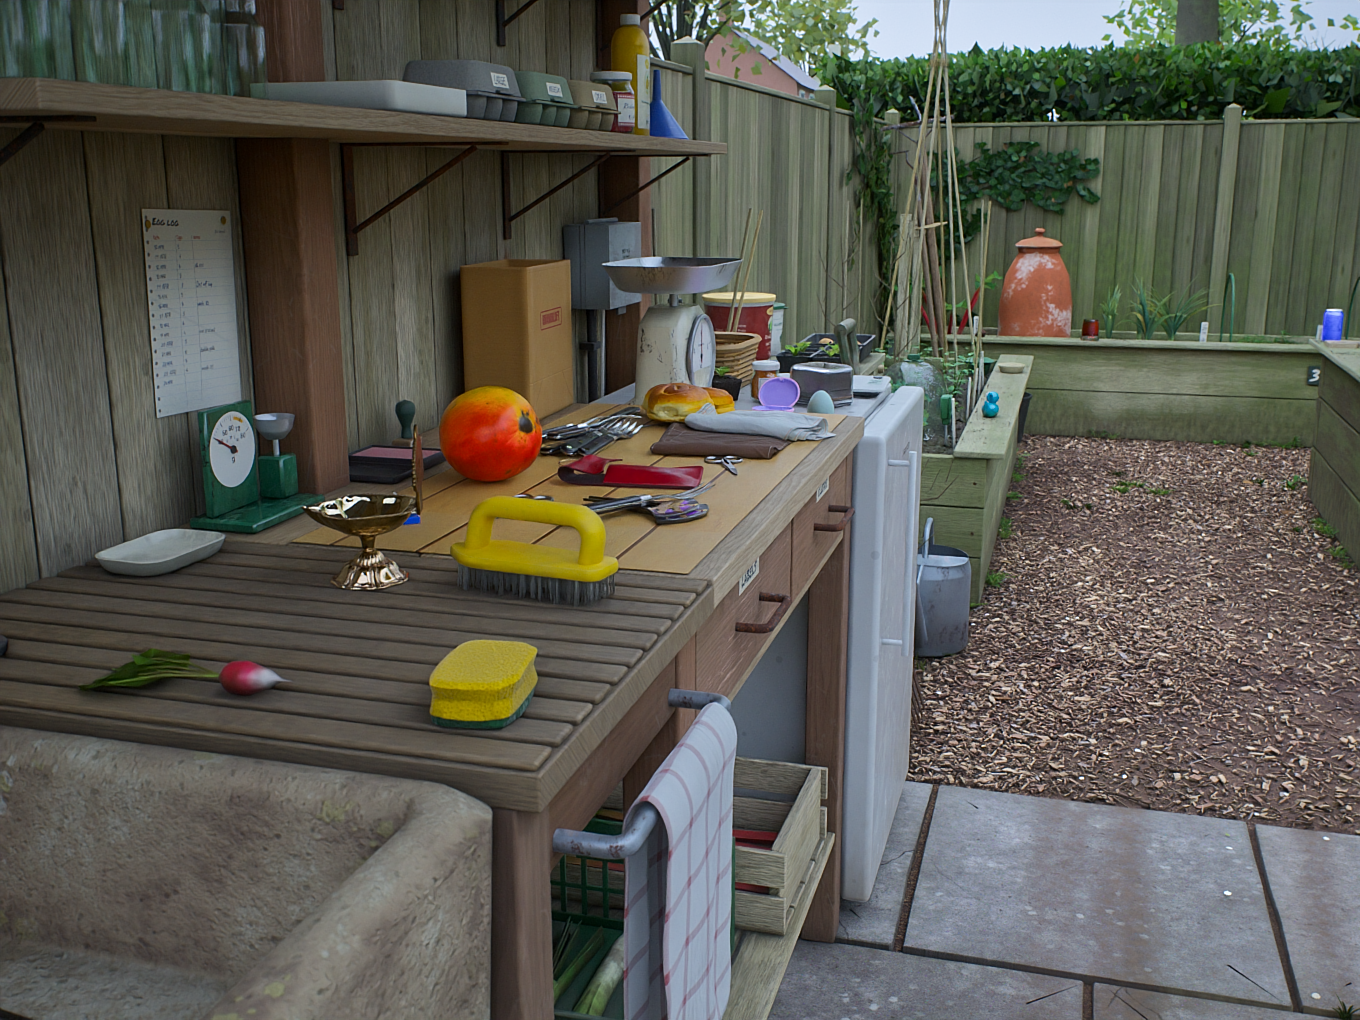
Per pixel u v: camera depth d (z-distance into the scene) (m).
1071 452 6.296
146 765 0.877
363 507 1.259
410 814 0.814
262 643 1.071
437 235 1.971
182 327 1.420
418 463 1.209
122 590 1.205
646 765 1.237
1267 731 3.123
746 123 4.150
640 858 1.019
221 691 0.967
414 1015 0.745
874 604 2.164
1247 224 6.935
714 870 1.102
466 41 2.020
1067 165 7.092
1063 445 6.429
